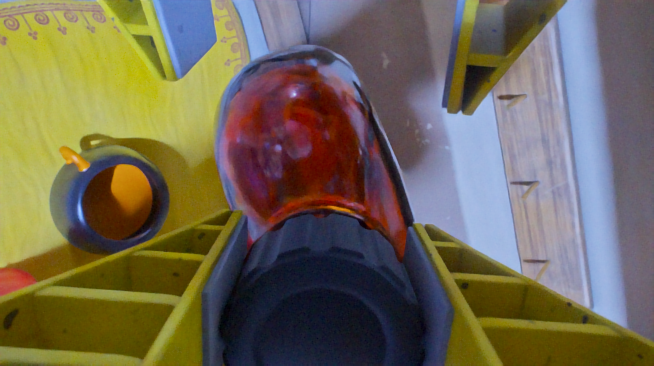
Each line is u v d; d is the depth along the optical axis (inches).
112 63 20.51
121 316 2.38
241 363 2.83
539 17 2.52
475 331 2.27
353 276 2.69
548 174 18.65
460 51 2.77
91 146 20.14
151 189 21.25
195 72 22.80
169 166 22.23
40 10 18.75
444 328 2.58
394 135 25.03
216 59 23.43
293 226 3.13
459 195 23.16
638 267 17.88
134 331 2.41
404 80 23.20
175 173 22.42
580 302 19.58
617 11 15.47
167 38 3.32
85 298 2.35
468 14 2.60
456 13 2.65
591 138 17.50
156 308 2.36
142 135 21.42
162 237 3.12
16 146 18.50
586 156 17.87
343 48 25.60
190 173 22.88
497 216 21.91
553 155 18.22
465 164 22.23
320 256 2.69
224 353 2.88
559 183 18.44
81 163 17.74
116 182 20.39
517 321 2.41
